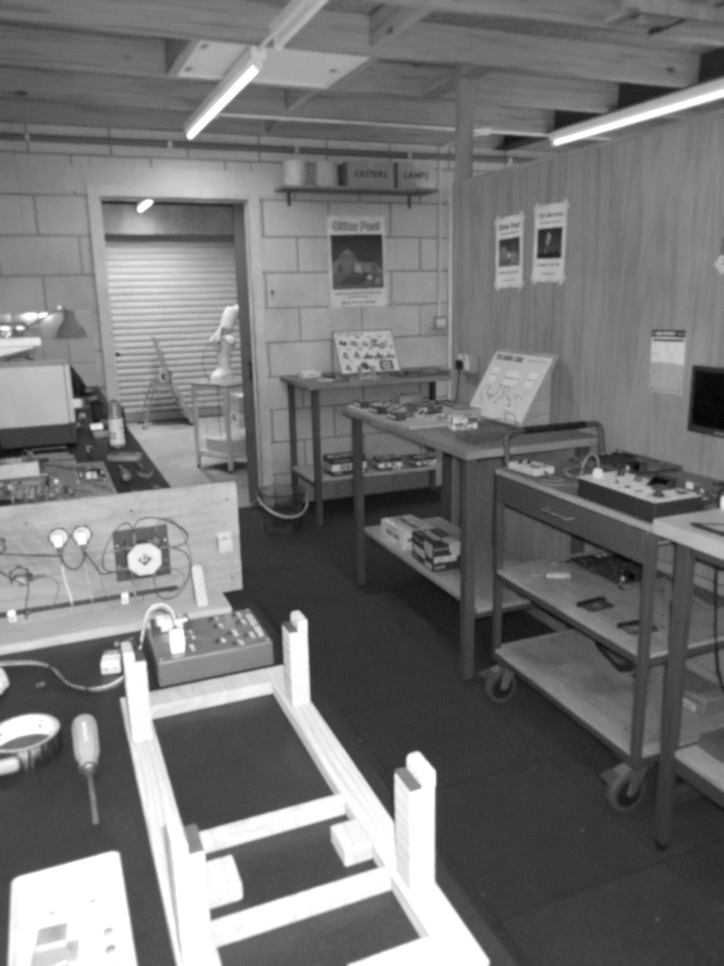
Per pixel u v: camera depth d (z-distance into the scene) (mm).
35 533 1267
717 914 1835
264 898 716
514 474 2529
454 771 2399
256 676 1093
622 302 2749
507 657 2699
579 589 2502
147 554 1305
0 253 4439
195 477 6308
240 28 2993
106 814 837
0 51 3208
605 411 2896
